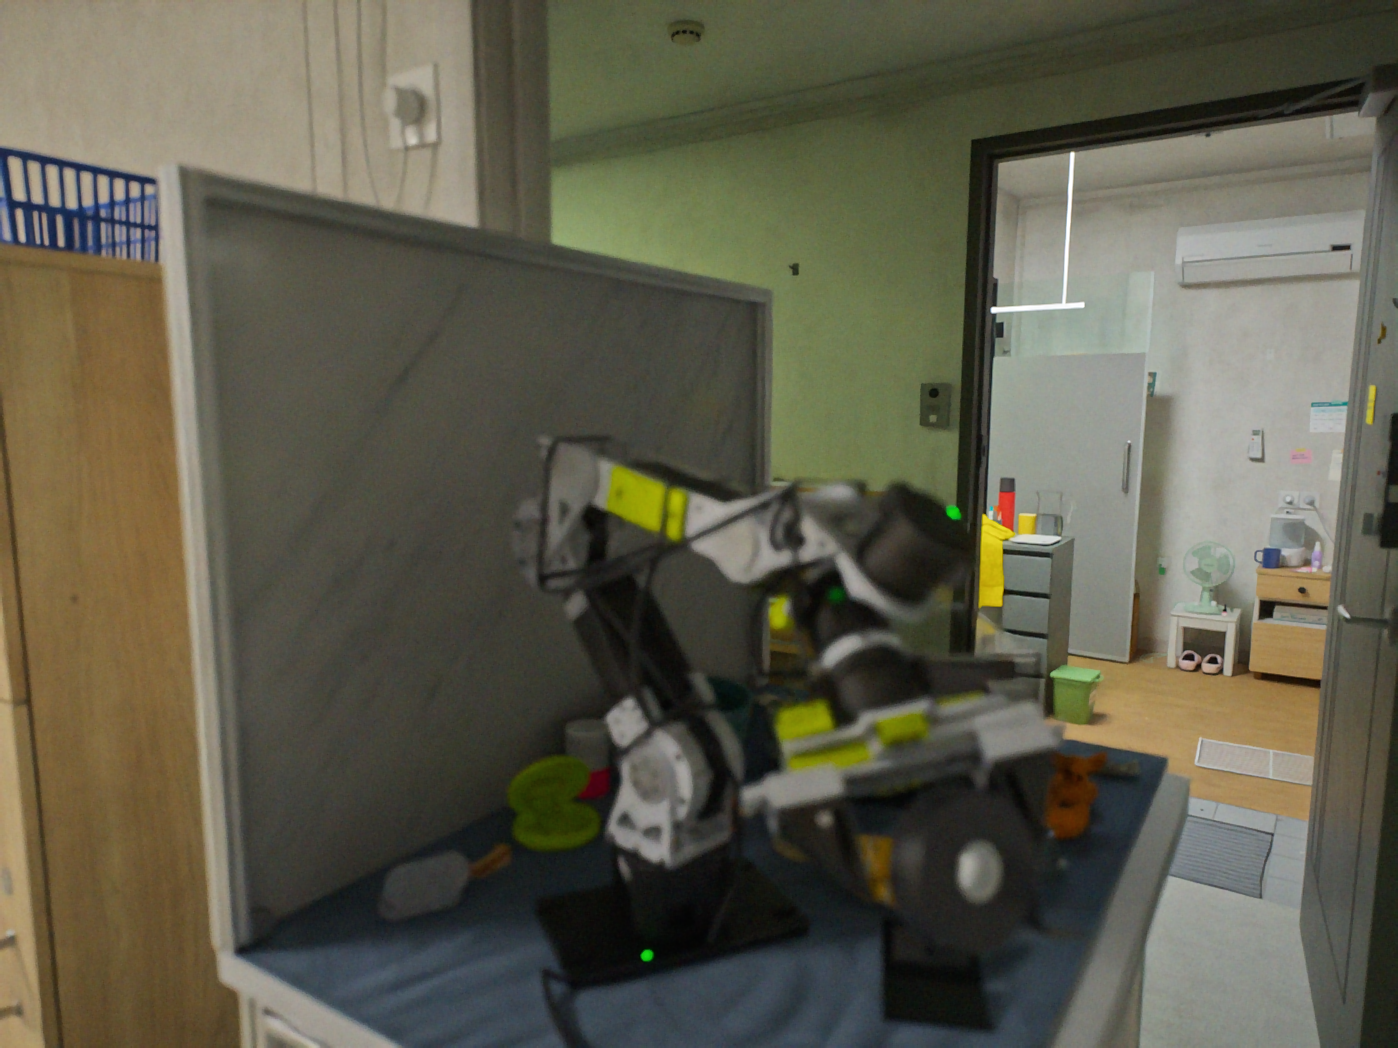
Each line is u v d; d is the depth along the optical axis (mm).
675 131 3312
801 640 653
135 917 1130
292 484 807
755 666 618
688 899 778
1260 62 2344
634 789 772
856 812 1042
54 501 1024
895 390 2966
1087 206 5233
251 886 804
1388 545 1529
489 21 1045
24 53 1623
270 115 1264
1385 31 2205
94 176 1133
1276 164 4649
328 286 821
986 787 576
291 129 1242
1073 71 2580
